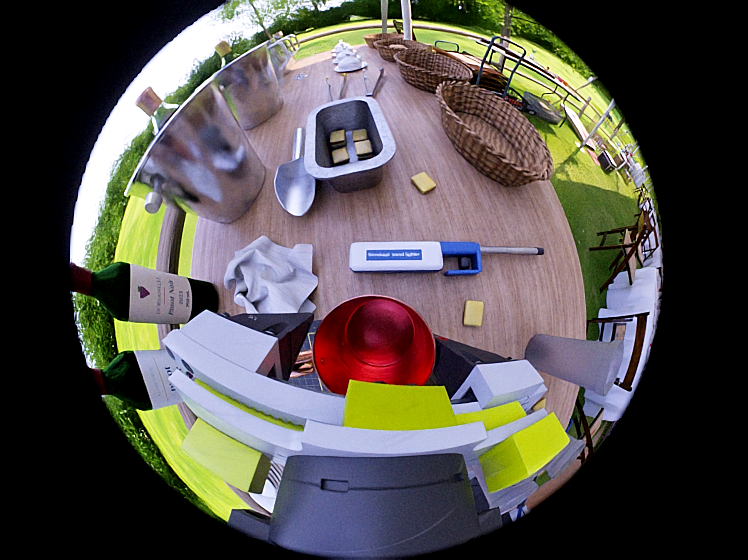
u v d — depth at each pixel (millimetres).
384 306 204
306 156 189
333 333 155
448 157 238
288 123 308
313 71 389
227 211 231
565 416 105
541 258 189
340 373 136
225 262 252
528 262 192
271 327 79
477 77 786
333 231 235
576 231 827
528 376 55
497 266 198
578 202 859
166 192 116
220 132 136
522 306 182
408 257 192
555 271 180
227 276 184
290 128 301
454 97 226
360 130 254
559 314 166
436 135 250
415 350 167
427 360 116
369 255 198
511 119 194
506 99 1068
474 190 222
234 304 234
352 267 199
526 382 51
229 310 233
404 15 289
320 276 225
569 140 992
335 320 147
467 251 187
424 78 242
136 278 89
